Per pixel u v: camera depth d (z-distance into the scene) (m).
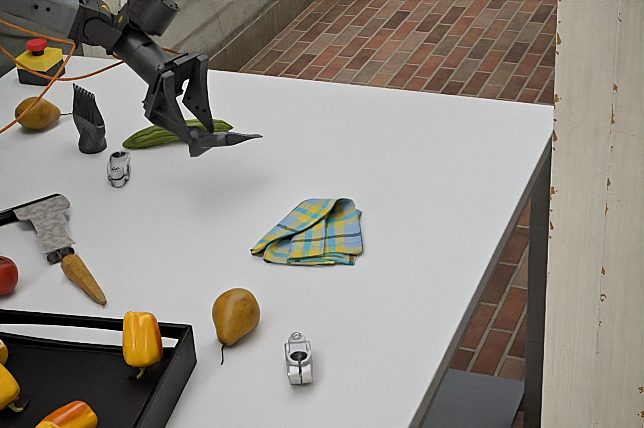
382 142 2.173
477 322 3.167
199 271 1.846
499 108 2.263
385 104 2.305
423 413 1.574
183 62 1.936
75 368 1.642
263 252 1.877
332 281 1.802
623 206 0.796
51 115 2.284
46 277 1.857
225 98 2.370
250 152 2.170
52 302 1.798
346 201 1.941
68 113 2.340
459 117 2.240
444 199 1.988
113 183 2.083
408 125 2.224
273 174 2.095
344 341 1.674
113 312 1.766
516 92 4.333
